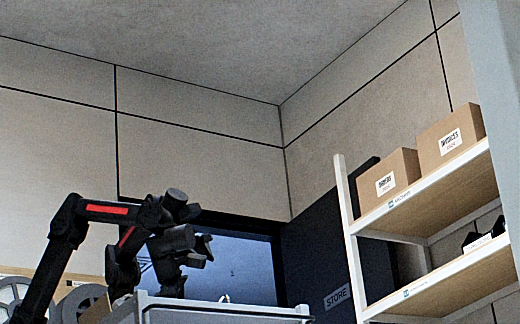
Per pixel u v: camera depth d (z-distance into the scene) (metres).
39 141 4.085
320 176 4.895
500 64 0.652
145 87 4.650
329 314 4.439
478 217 4.004
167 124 4.659
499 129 0.642
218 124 4.907
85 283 3.923
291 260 4.762
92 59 4.477
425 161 3.714
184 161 4.645
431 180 3.582
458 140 3.603
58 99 4.247
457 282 3.647
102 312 2.367
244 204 4.815
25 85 4.142
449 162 3.531
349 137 4.773
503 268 3.607
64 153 4.157
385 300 3.657
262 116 5.163
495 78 0.653
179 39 4.509
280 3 4.432
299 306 2.249
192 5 4.291
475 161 3.568
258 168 4.986
